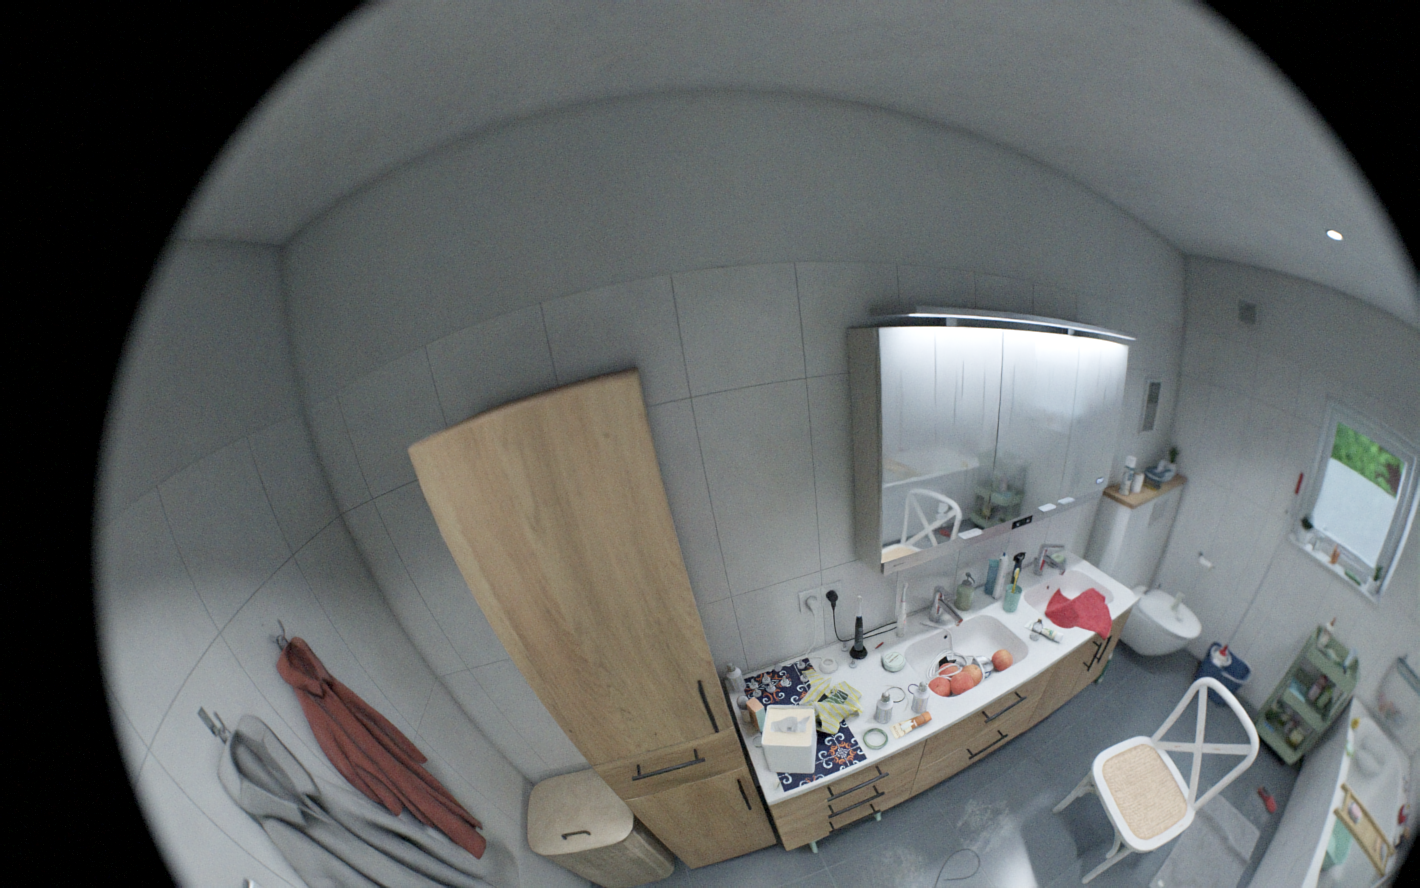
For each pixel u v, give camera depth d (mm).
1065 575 1649
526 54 231
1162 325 1365
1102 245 1037
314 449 549
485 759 1065
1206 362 1389
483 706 1076
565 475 561
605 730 829
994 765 1709
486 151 437
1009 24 211
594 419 539
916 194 802
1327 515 864
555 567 621
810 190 737
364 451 632
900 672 1305
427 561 820
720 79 490
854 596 1393
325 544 582
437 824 643
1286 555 1136
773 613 1302
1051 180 850
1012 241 944
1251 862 660
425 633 895
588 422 538
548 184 546
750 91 553
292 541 463
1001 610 1491
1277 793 837
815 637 1385
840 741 1103
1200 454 1634
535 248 614
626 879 1299
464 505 515
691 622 770
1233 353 1185
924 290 951
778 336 901
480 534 545
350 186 283
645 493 622
